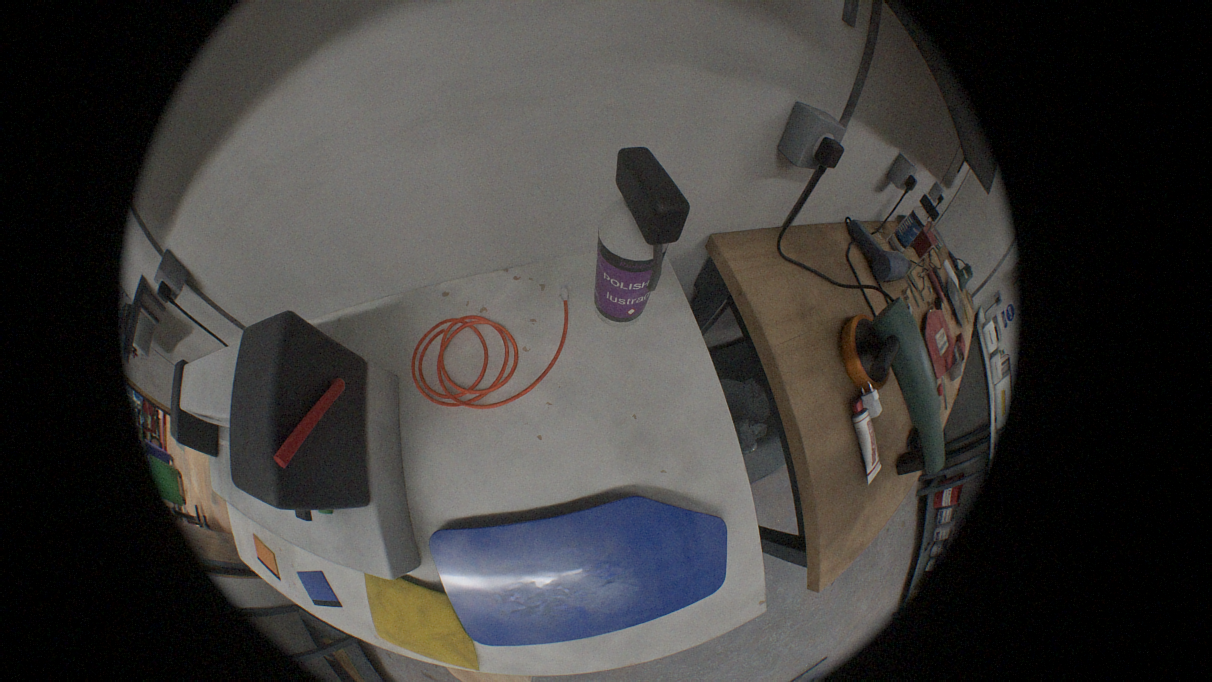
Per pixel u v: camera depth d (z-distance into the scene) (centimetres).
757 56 17.0
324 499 13.1
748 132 26.4
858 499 18.8
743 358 106.2
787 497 84.8
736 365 105.0
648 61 18.8
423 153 22.8
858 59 11.7
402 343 35.6
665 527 21.8
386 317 37.8
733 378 102.4
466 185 27.7
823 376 29.9
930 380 14.3
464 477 27.1
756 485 91.3
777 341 33.4
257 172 14.6
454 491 26.2
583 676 43.6
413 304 38.7
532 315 37.1
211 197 11.5
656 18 14.7
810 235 43.6
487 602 17.4
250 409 11.0
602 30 15.8
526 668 12.5
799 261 40.3
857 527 16.2
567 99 21.7
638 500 23.6
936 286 33.4
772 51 15.9
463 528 22.3
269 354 13.5
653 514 22.7
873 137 23.4
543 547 21.4
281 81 9.1
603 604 17.5
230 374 13.3
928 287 35.1
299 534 14.7
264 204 18.2
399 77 15.4
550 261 41.3
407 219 29.2
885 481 18.2
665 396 31.1
